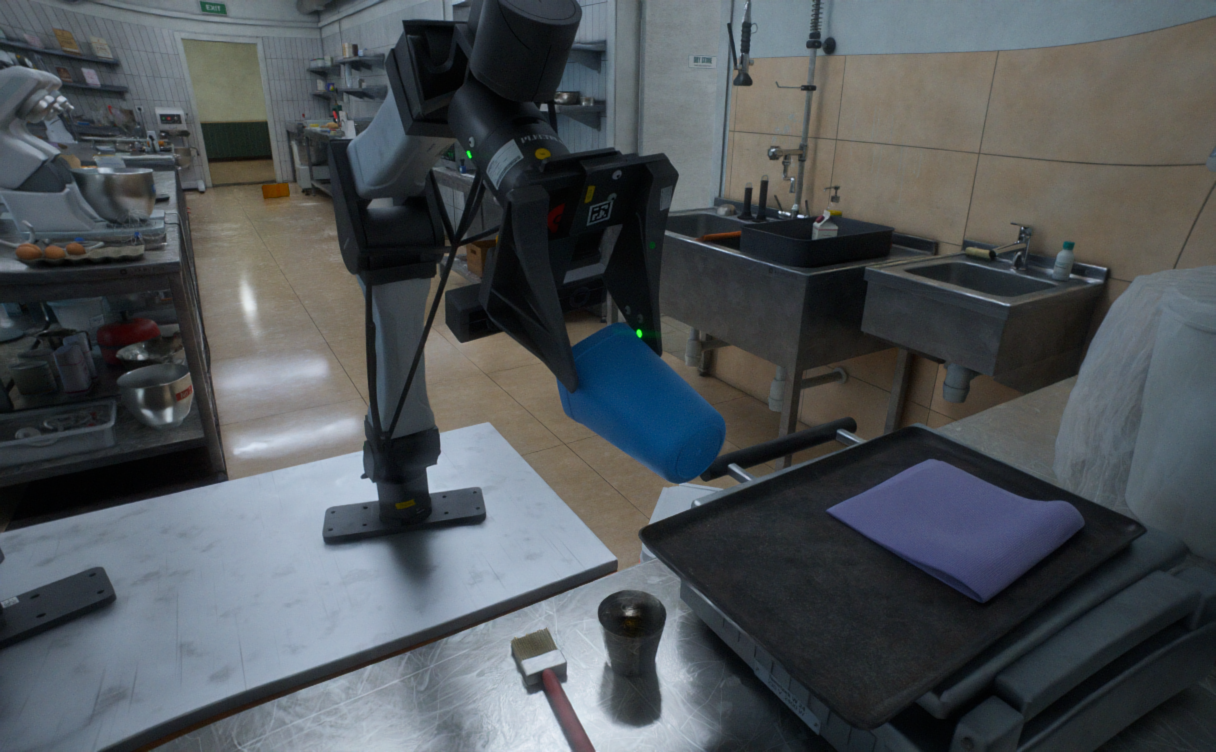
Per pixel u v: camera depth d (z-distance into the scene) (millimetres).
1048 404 1121
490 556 822
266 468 2676
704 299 2555
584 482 2610
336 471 1000
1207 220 1746
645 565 789
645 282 438
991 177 2169
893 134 2444
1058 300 1821
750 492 667
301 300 4812
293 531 862
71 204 2526
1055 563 576
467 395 3347
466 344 4023
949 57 2207
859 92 2531
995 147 2138
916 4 2269
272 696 645
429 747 564
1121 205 1875
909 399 2602
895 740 490
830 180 2726
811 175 2804
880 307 2049
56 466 2283
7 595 755
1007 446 983
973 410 2381
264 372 3584
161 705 613
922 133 2346
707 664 653
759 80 2947
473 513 887
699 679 636
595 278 514
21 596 737
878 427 2753
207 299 4818
